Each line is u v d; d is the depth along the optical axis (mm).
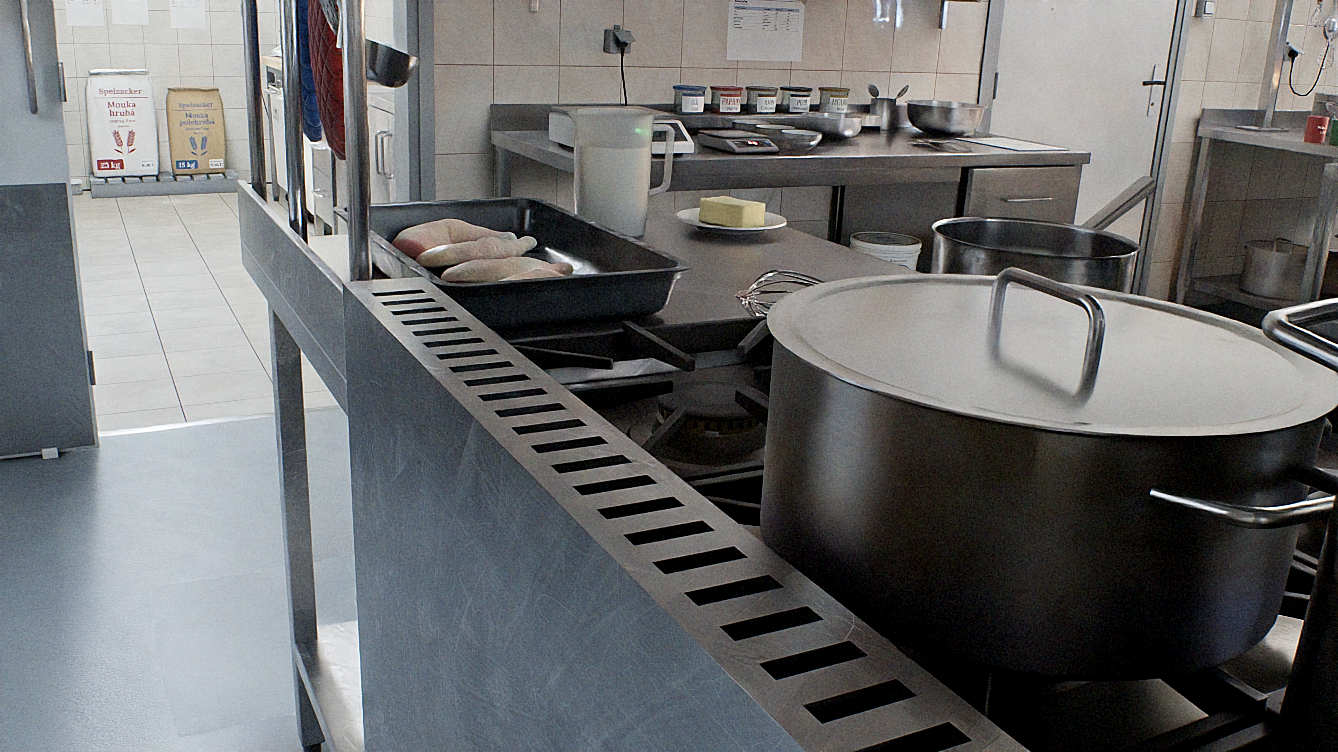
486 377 849
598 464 712
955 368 634
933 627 605
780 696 473
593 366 1100
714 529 622
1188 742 563
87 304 4682
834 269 1714
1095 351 655
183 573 2587
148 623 2376
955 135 3998
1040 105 4530
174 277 5167
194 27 7196
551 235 1731
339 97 1403
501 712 787
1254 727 574
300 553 1858
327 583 2577
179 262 5446
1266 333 487
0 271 2981
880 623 625
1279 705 579
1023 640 588
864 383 598
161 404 3613
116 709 2087
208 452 3262
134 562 2624
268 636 2354
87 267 5283
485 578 786
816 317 729
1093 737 658
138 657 2254
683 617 531
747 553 596
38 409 3125
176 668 2225
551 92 3598
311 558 1869
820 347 666
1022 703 689
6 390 3073
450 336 945
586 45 3604
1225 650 606
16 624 2342
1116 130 4761
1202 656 599
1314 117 4498
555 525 654
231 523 2840
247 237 1664
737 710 484
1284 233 5474
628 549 595
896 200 3854
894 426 593
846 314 738
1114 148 4786
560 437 741
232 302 4802
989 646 595
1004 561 579
